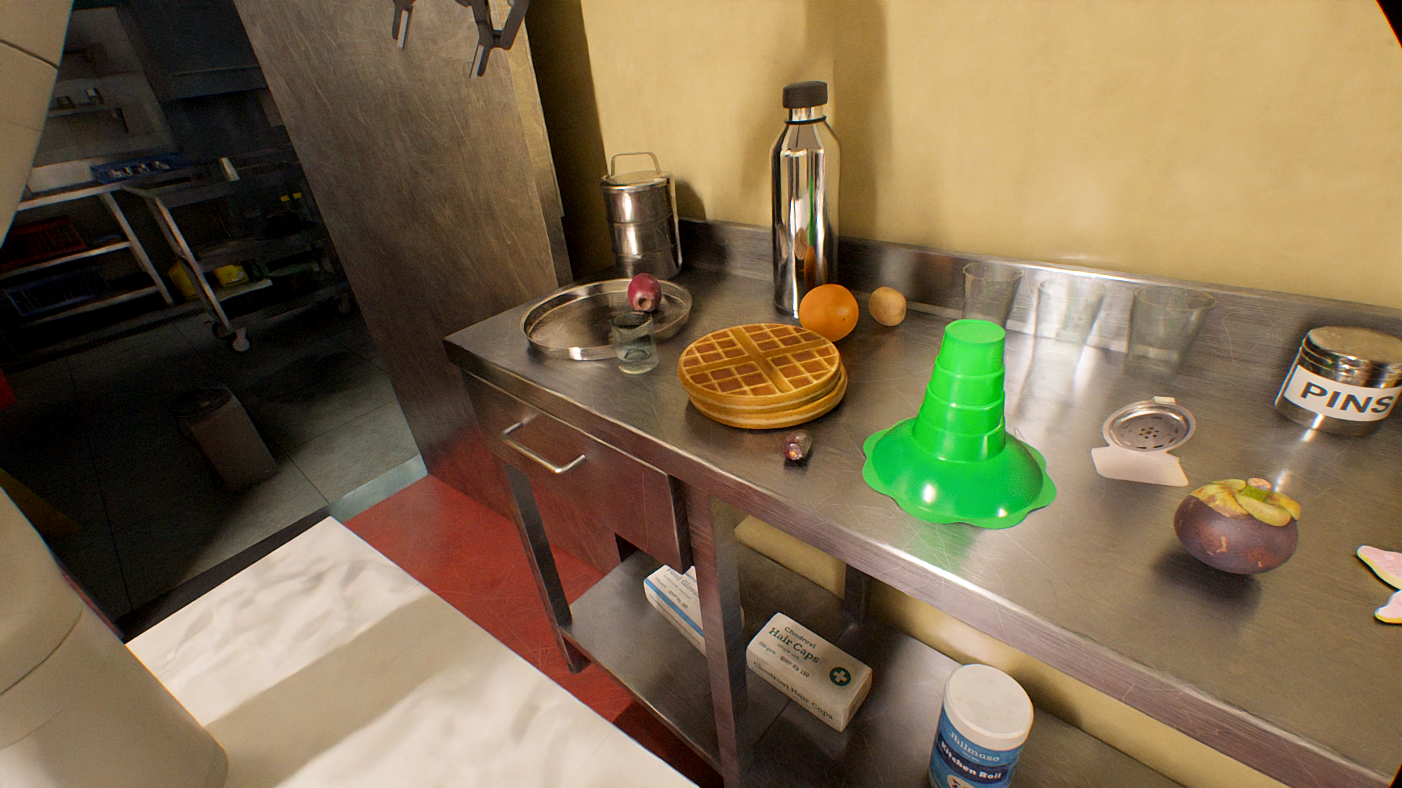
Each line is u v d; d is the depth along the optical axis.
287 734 0.446
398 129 1.182
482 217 1.151
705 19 0.850
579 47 1.043
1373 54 0.454
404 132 1.174
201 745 0.407
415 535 1.802
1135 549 0.418
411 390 1.791
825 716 0.990
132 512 2.081
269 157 4.327
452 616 0.526
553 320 0.904
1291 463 0.472
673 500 0.645
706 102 0.913
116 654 0.357
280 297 3.480
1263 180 0.536
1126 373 0.607
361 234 1.502
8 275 3.576
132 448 2.486
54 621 0.321
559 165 1.233
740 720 0.855
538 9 1.070
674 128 0.980
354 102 1.232
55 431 2.715
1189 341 0.606
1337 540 0.404
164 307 4.255
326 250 3.762
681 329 0.824
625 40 0.966
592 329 0.857
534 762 0.408
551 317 0.915
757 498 0.529
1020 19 0.604
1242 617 0.365
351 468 2.158
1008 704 0.773
